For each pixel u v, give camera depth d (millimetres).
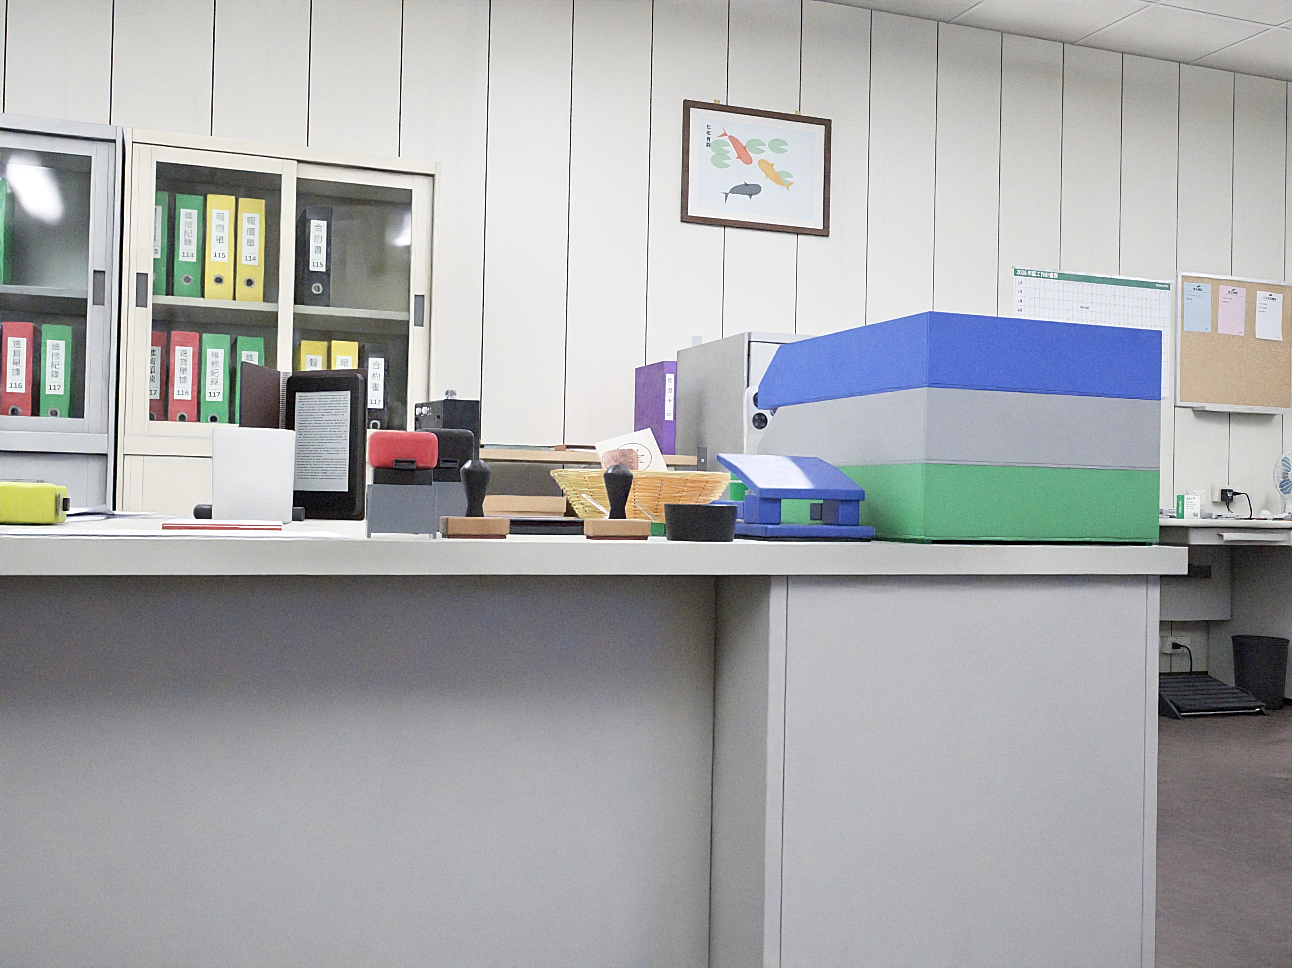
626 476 1039
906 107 5001
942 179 5055
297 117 4202
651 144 4631
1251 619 5259
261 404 1544
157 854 976
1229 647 5365
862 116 4933
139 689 973
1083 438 1152
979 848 1104
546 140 4495
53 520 1089
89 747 960
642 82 4621
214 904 990
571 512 4286
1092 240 5303
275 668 1007
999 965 1110
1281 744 4225
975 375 1112
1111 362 1164
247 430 1255
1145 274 5396
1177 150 5461
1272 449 5629
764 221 4776
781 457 1186
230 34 4132
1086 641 1144
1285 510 5432
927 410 1095
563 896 1087
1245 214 5587
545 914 1081
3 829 940
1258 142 5616
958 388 1106
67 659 956
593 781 1097
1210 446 5509
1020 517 1128
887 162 4969
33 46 3932
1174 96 5457
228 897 994
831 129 4864
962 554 1086
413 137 4334
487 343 4416
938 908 1089
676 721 1124
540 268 4484
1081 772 1141
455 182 4382
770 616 1037
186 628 985
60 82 3957
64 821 954
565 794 1088
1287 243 5669
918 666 1084
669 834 1121
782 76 4816
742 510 1125
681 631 1126
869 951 1066
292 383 1588
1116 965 1153
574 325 4525
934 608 1090
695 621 1131
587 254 4544
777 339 4112
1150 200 5409
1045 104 5228
